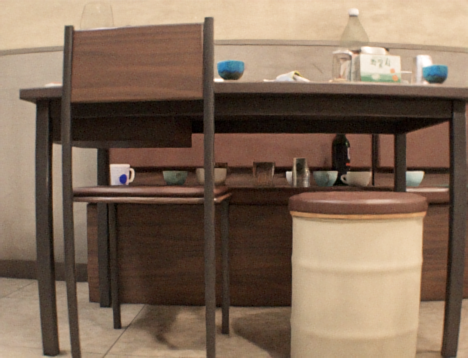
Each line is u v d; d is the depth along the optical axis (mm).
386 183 2344
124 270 2028
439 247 2000
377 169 2344
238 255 2017
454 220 1325
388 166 2307
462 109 1320
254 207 2013
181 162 2326
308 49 2397
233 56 2405
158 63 1243
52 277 1374
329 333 1212
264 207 2013
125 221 2025
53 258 1387
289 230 2012
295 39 2400
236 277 2019
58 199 2432
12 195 2437
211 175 1244
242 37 2405
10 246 2441
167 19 2412
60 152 2428
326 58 2396
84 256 2433
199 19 2408
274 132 1933
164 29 1241
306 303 1263
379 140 2308
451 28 2382
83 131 1462
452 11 2381
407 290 1216
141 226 2024
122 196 1310
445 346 1332
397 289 1199
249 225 2015
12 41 2430
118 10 2416
